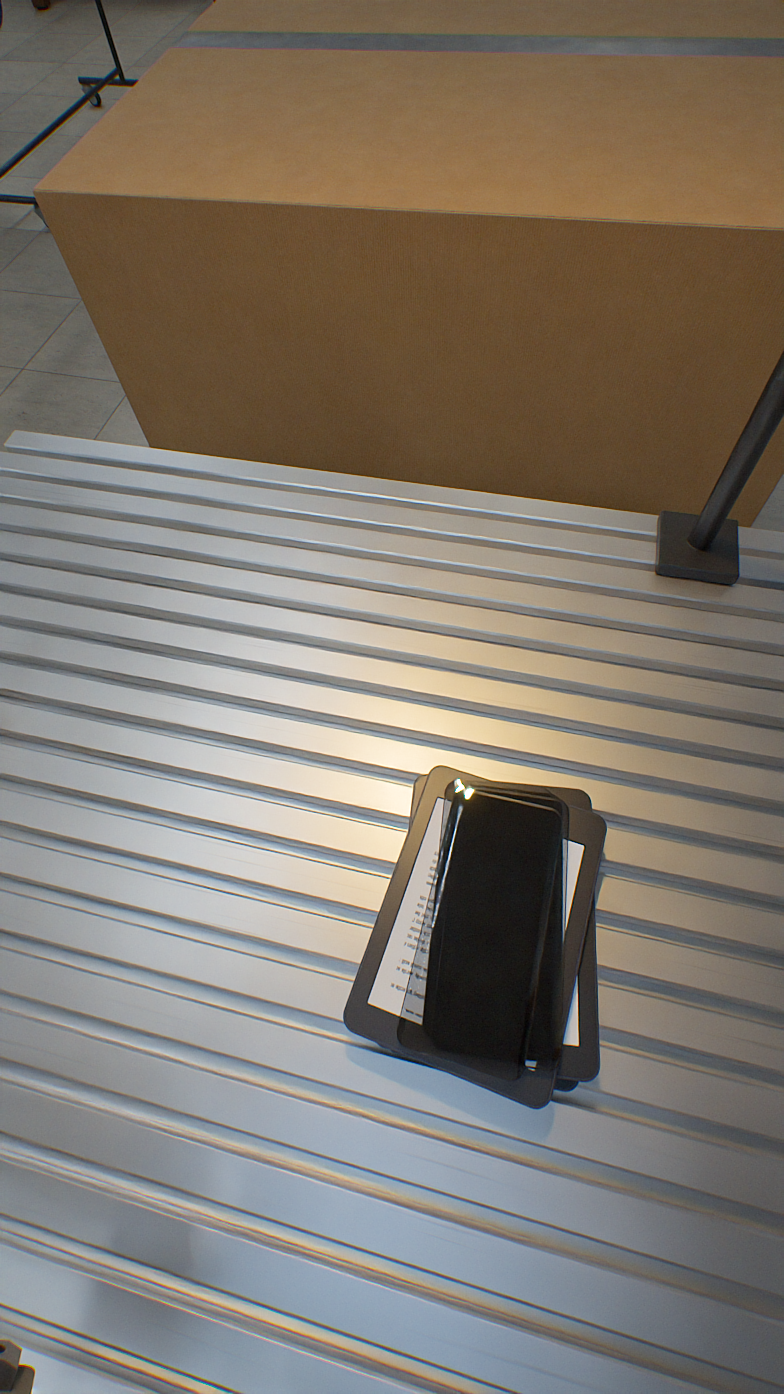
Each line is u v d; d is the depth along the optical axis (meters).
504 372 0.787
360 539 0.545
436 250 0.685
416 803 0.408
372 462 0.954
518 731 0.450
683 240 0.630
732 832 0.408
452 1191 0.325
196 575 0.534
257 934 0.391
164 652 0.511
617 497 0.915
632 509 0.928
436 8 0.945
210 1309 0.311
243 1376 0.295
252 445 0.975
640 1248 0.311
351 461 0.961
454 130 0.744
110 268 0.778
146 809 0.438
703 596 0.499
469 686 0.469
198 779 0.456
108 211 0.722
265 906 0.399
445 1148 0.334
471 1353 0.296
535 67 0.822
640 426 0.812
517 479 0.925
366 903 0.397
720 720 0.447
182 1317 0.306
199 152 0.747
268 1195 0.328
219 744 0.469
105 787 0.443
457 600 0.517
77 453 0.616
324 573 0.529
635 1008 0.362
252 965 0.382
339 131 0.757
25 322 2.222
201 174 0.719
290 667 0.485
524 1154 0.341
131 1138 0.343
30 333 2.187
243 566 0.546
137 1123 0.346
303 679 0.493
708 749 0.441
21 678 0.491
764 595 0.497
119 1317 0.308
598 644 0.482
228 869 0.411
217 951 0.387
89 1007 0.375
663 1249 0.310
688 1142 0.330
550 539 0.535
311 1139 0.339
